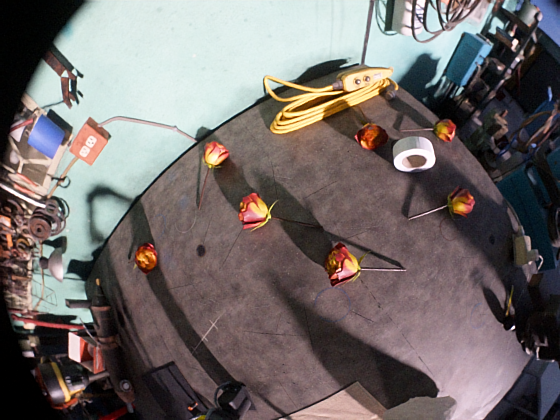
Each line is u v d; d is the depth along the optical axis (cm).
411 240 45.2
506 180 84.9
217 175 50.6
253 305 41.7
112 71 13.3
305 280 43.2
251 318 40.9
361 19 42.4
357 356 38.3
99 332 26.9
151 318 39.4
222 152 46.9
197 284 42.7
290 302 42.0
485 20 43.7
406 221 46.5
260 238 45.8
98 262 43.1
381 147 52.1
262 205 41.5
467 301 40.5
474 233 45.3
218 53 33.0
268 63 46.6
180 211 48.0
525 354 31.6
